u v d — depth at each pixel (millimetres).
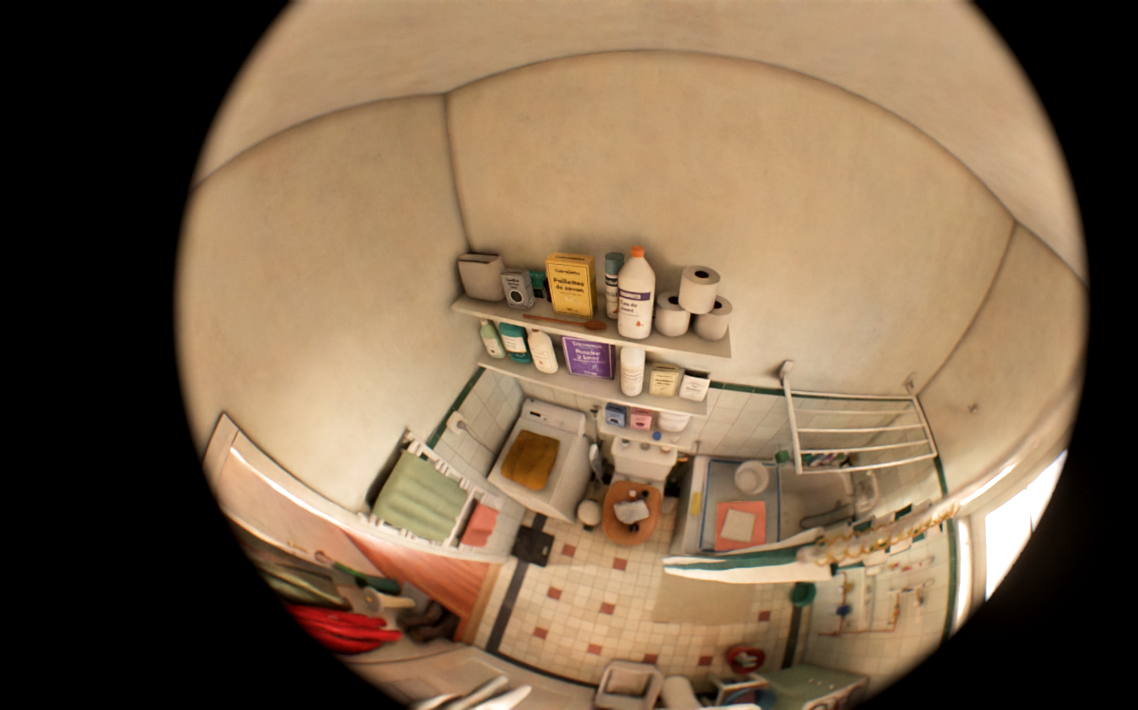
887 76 202
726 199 689
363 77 195
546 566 1297
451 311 938
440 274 850
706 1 201
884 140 427
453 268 915
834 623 481
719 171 647
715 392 1177
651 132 623
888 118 381
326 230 359
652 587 1209
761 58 398
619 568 1339
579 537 1529
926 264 568
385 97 368
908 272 616
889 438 1051
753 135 563
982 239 379
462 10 158
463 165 770
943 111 162
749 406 1195
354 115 314
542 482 1131
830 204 604
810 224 659
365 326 539
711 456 1596
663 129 611
